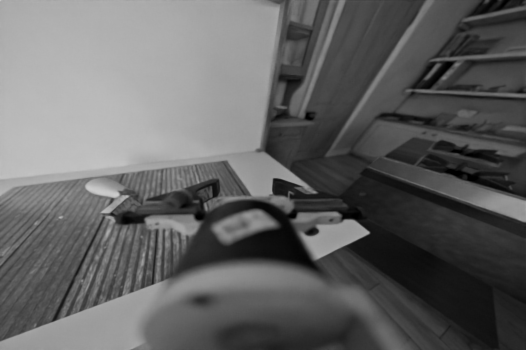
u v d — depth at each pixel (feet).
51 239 1.169
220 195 1.746
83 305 0.849
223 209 0.221
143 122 1.843
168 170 2.153
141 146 2.071
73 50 1.230
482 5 4.063
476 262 1.593
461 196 1.393
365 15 3.384
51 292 0.890
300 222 0.280
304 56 2.927
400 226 2.009
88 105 1.533
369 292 2.667
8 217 1.318
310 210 0.331
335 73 4.264
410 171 1.588
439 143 2.753
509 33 4.147
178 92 1.729
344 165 7.159
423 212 1.732
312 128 5.772
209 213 0.238
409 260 2.939
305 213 0.319
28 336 0.743
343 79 4.503
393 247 3.168
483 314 2.268
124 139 1.918
